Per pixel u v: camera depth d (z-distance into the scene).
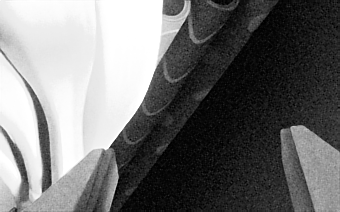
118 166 0.575
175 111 0.547
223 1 0.434
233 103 0.633
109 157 0.106
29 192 0.188
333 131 0.526
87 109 0.171
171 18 0.378
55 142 0.167
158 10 0.166
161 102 0.490
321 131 0.538
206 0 0.402
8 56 0.149
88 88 0.167
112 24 0.157
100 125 0.173
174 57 0.446
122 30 0.159
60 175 0.172
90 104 0.170
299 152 0.095
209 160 0.688
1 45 0.145
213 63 0.490
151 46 0.167
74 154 0.169
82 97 0.159
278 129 0.583
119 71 0.163
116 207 0.706
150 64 0.170
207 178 0.698
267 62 0.578
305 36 0.532
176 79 0.465
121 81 0.165
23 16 0.131
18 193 0.195
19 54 0.141
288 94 0.563
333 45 0.508
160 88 0.475
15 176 0.190
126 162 0.574
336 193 0.078
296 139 0.099
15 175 0.190
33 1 0.131
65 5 0.136
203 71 0.500
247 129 0.622
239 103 0.624
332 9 0.502
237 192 0.656
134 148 0.551
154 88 0.477
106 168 0.102
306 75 0.540
